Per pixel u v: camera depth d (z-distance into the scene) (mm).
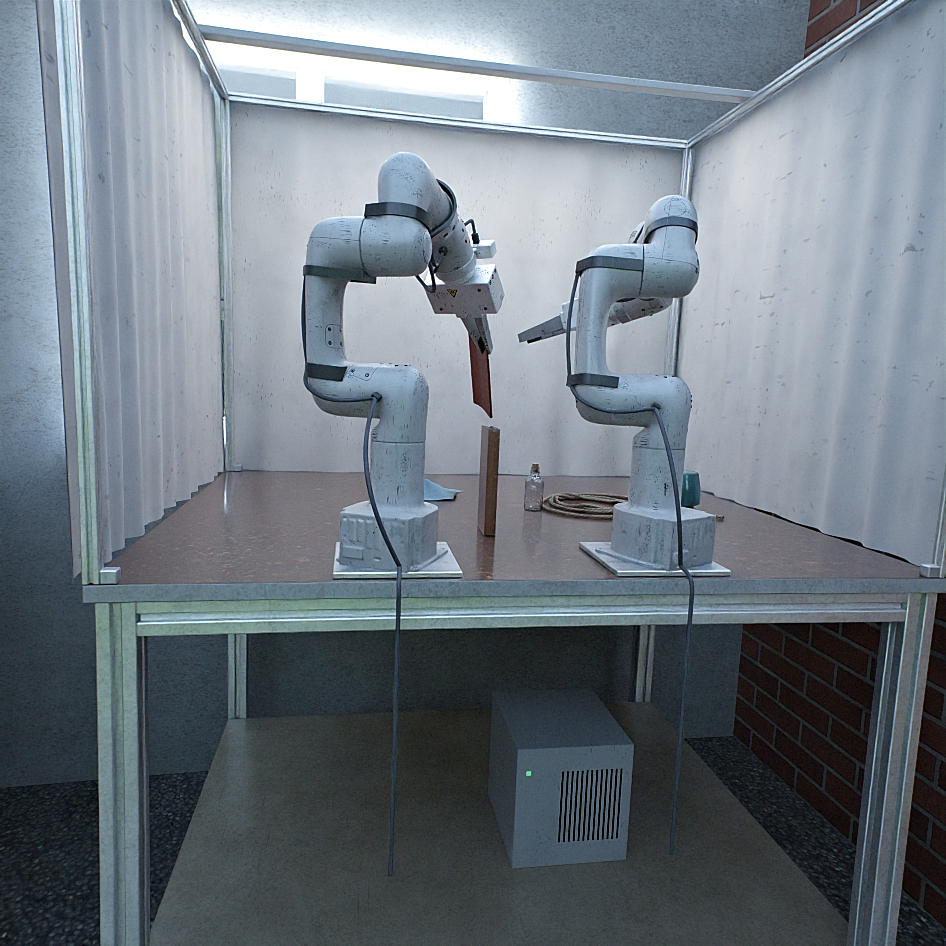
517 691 1604
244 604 933
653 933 1249
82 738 2015
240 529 1216
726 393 1758
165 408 1341
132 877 961
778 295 1577
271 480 1753
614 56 2024
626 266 1053
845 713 1915
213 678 2062
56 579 1940
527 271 1964
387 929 1231
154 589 901
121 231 1066
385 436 987
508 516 1425
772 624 2225
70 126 816
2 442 1865
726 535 1333
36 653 1958
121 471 1049
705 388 1894
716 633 2366
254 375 1888
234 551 1071
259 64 1916
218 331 1811
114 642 923
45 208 1807
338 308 1007
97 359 949
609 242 1990
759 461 1634
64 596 1950
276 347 1873
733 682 2406
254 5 1831
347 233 952
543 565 1063
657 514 1061
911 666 1134
